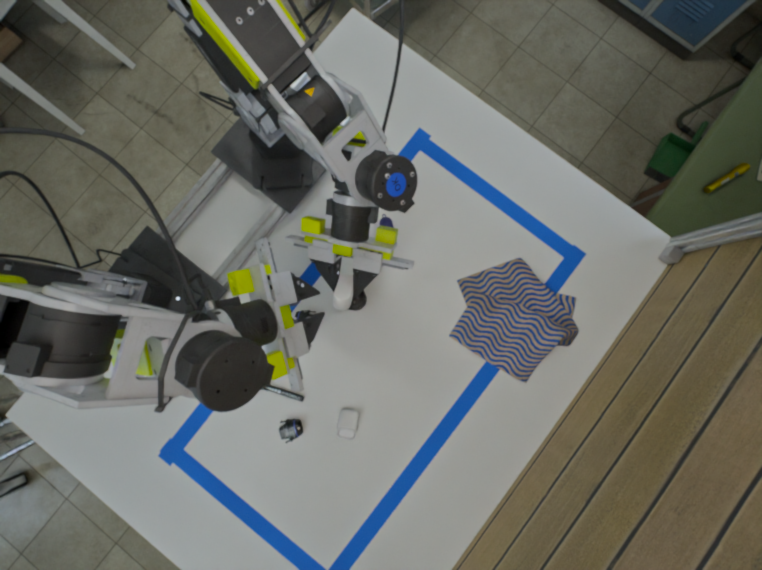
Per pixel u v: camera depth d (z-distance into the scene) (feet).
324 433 2.249
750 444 1.231
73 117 5.137
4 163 5.071
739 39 4.993
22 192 5.030
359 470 2.227
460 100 2.462
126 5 5.307
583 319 2.317
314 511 2.204
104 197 5.022
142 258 2.205
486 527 2.157
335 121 1.248
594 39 5.251
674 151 5.073
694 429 1.443
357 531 2.192
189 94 5.169
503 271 2.342
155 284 2.068
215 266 2.351
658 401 1.689
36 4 4.899
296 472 2.226
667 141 5.088
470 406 2.264
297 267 2.350
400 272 2.347
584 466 1.815
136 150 5.088
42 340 0.763
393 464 2.231
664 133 5.110
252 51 1.081
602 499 1.595
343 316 2.319
